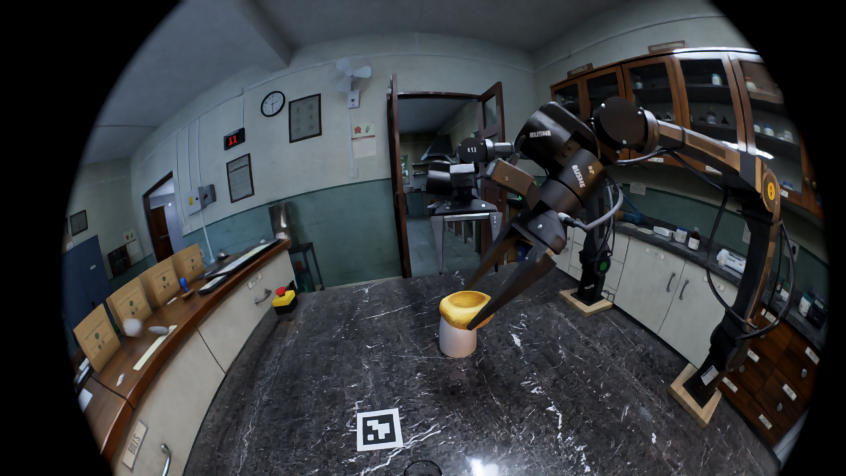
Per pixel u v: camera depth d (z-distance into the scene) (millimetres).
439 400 349
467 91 1752
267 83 1123
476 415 316
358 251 2217
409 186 7167
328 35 1019
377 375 403
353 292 737
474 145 379
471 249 3554
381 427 297
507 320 552
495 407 327
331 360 436
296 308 645
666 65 354
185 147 966
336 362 431
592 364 378
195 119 875
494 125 1675
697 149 102
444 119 4954
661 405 235
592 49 902
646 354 360
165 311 300
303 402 324
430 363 433
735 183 87
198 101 775
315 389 357
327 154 1717
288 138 1511
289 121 1419
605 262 493
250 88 1056
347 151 1763
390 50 1358
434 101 3578
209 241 1584
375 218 2124
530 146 198
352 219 2063
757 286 87
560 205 198
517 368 403
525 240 2261
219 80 780
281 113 1359
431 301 661
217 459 151
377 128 1741
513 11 886
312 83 1318
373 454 251
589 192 190
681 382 242
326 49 1158
